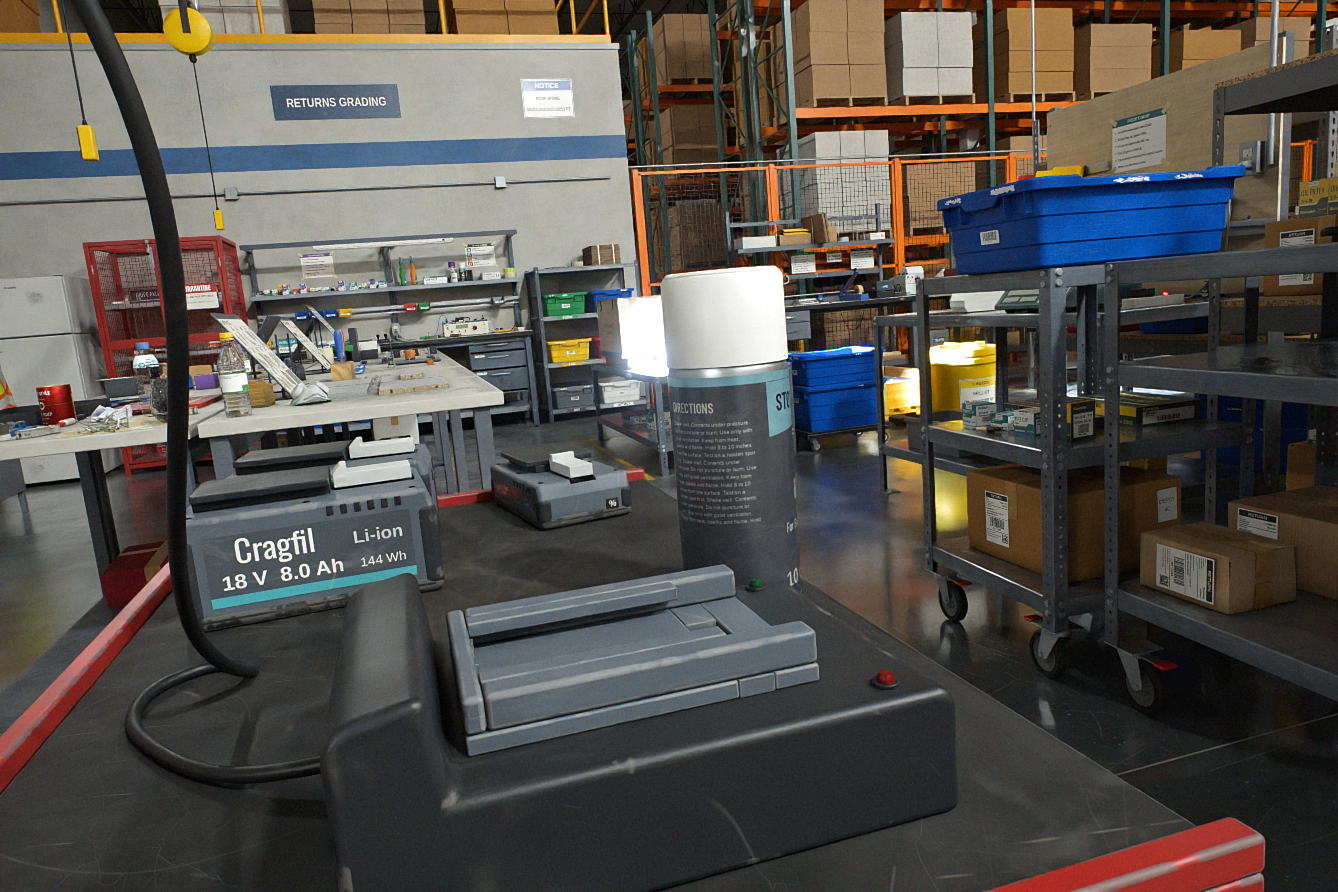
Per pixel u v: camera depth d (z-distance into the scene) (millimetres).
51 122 7439
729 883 261
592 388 8461
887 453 4439
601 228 8887
